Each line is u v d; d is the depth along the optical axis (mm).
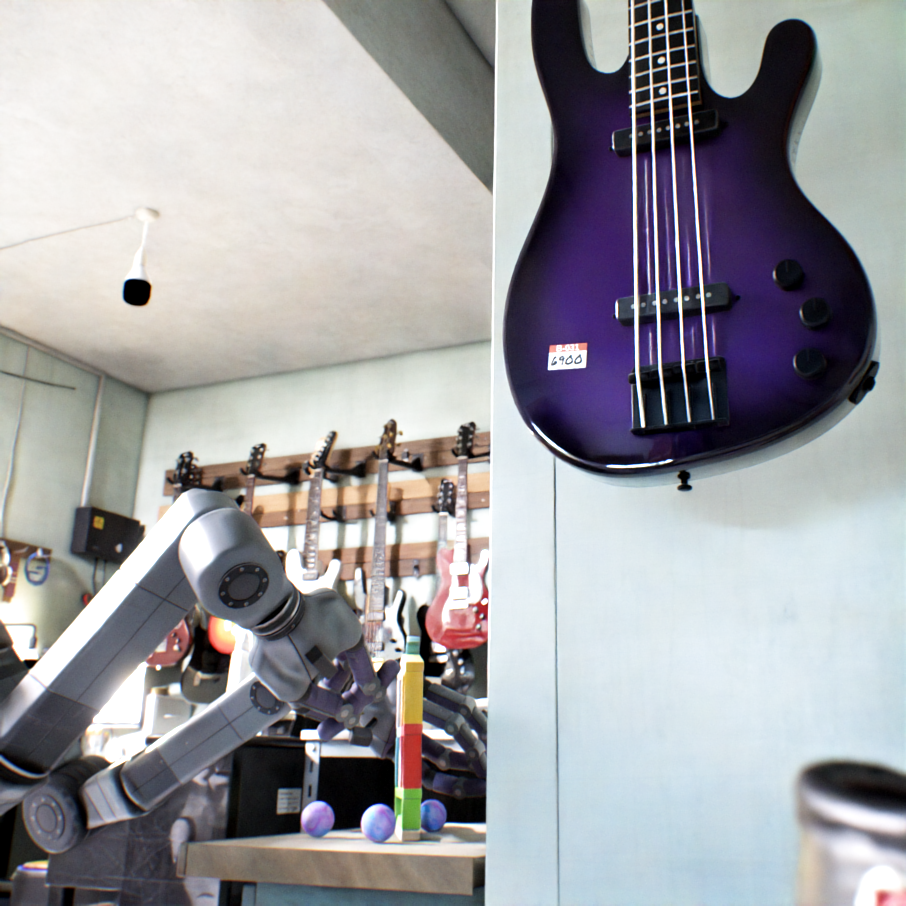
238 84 3342
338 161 3761
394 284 4715
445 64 2914
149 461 5973
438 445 5231
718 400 845
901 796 243
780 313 851
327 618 1059
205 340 5360
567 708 956
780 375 834
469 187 3067
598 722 941
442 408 5312
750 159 906
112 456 5805
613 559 982
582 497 1014
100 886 2277
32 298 4898
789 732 876
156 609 1031
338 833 1258
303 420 5634
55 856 2347
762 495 946
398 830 1187
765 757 877
